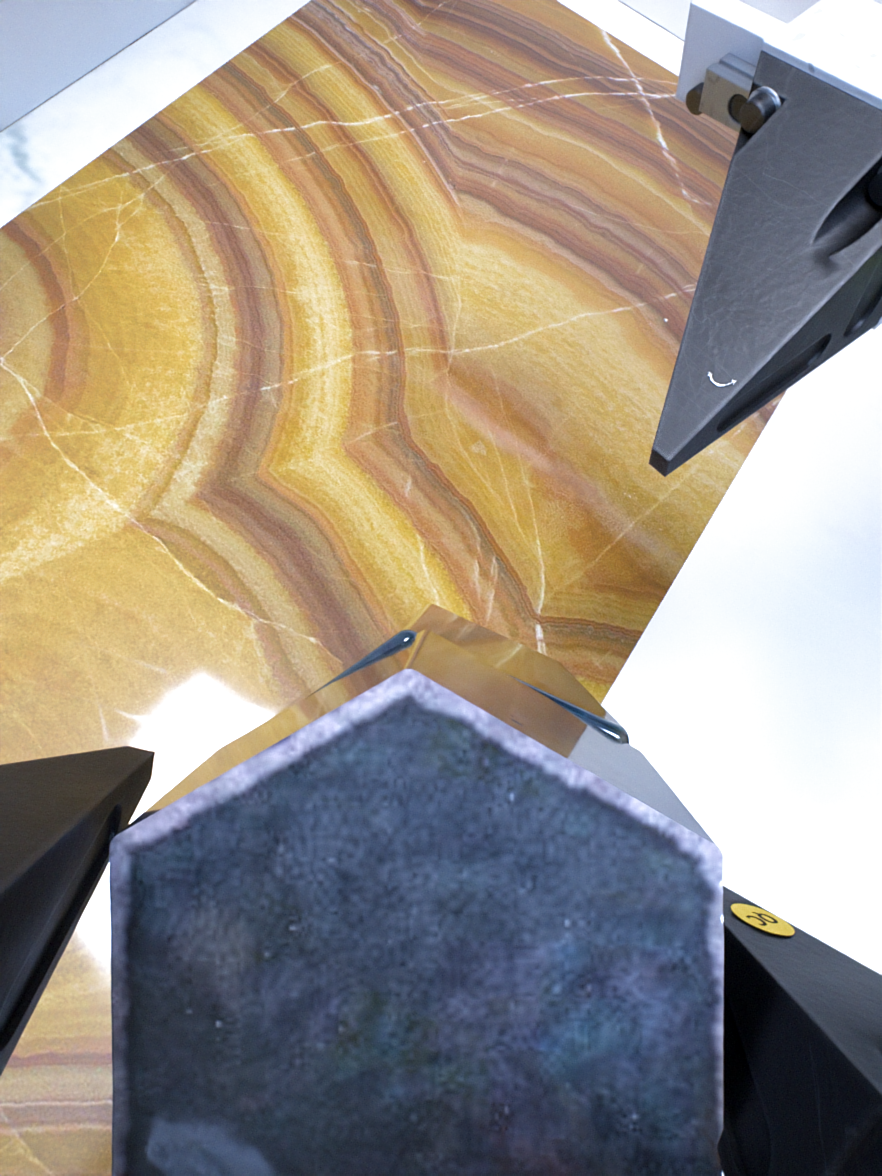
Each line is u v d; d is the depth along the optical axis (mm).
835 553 450
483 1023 89
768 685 412
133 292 433
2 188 445
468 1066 89
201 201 464
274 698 366
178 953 91
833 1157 70
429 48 545
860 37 130
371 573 397
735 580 432
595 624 407
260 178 478
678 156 547
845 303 130
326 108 508
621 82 565
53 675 353
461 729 88
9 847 72
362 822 89
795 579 439
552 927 88
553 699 130
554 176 520
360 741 89
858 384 500
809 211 126
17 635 357
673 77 577
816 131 128
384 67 530
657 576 423
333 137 500
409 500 415
